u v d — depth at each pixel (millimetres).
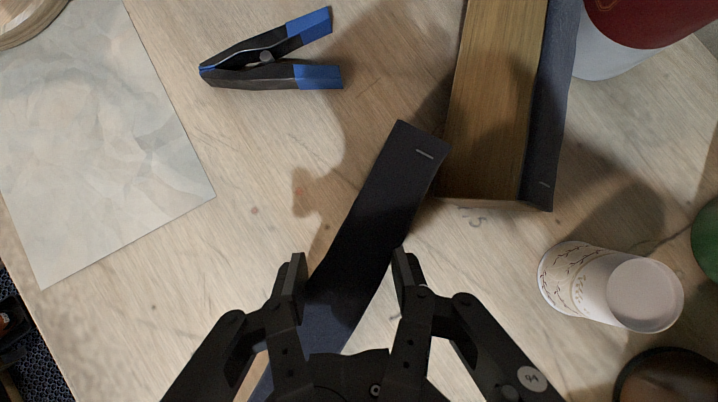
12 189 254
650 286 171
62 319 243
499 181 173
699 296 218
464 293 132
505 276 226
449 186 202
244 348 130
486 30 204
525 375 97
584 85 235
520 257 227
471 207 221
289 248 237
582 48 209
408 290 142
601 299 171
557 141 175
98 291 243
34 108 259
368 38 248
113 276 243
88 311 242
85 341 240
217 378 111
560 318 222
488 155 182
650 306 171
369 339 228
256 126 247
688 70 232
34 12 250
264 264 237
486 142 185
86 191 250
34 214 251
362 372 104
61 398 1147
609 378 216
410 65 244
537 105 163
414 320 121
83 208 249
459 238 231
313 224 238
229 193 244
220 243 241
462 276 228
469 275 228
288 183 242
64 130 256
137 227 245
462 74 214
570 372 218
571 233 226
